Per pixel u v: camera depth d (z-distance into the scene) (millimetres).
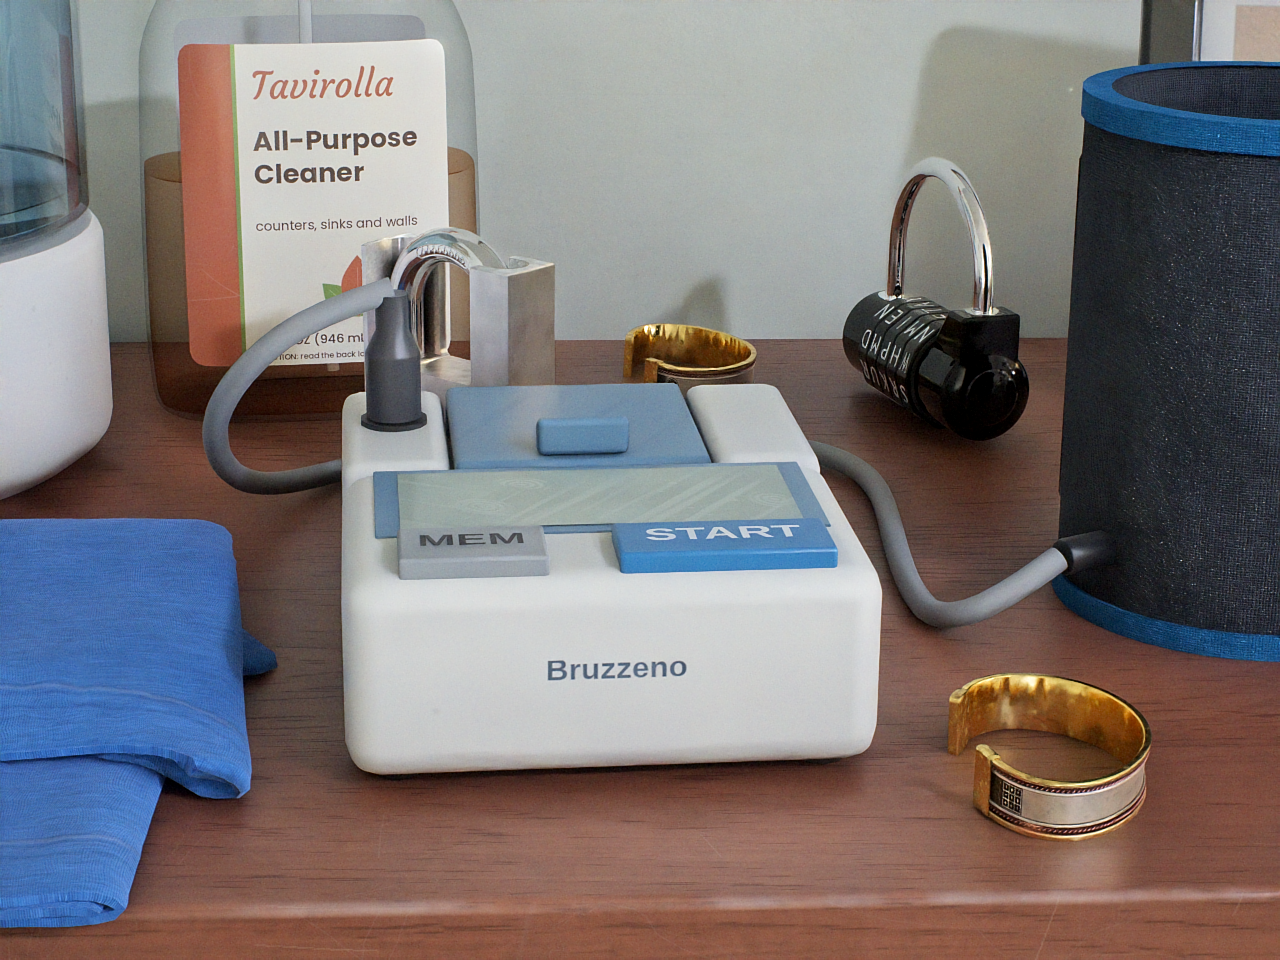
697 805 589
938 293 1004
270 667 661
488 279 740
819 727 598
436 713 586
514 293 739
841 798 594
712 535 595
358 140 841
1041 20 974
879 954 552
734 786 599
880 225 995
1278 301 647
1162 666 672
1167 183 653
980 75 979
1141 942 554
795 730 597
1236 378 655
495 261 749
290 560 743
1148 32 865
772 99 977
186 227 844
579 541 604
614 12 964
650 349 947
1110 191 670
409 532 597
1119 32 977
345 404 717
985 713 627
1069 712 626
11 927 539
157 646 624
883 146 985
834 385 922
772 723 596
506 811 585
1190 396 662
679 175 984
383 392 684
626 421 666
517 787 598
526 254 991
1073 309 699
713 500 631
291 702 644
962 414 842
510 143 977
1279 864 564
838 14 969
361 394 719
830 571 590
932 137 985
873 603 591
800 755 601
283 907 542
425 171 851
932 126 984
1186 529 673
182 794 592
